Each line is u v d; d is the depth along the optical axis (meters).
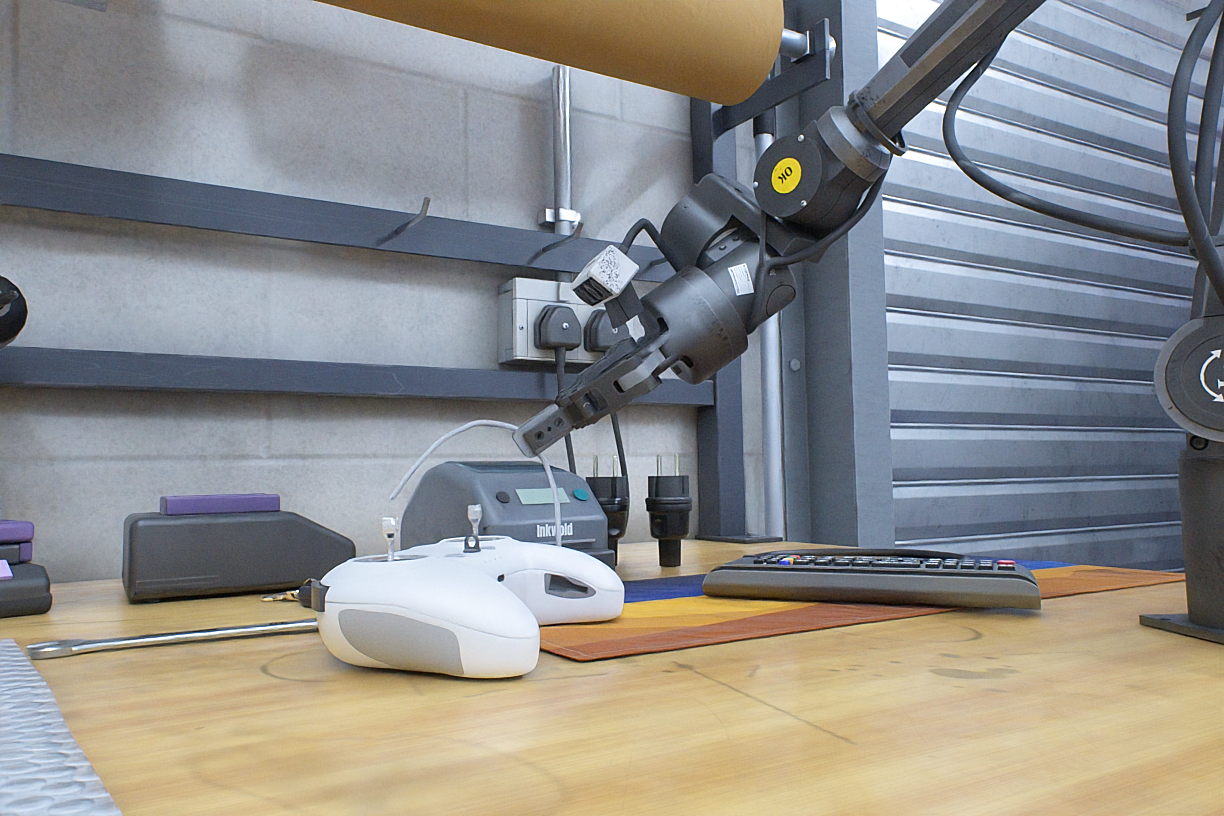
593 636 0.463
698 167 1.147
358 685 0.374
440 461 0.964
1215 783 0.249
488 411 0.997
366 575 0.398
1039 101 1.511
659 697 0.345
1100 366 1.539
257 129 0.890
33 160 0.750
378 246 0.895
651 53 0.866
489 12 0.783
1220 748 0.279
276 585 0.671
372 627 0.385
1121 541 1.521
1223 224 0.455
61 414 0.789
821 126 0.616
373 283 0.939
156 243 0.836
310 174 0.913
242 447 0.863
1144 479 1.576
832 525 1.193
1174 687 0.354
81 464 0.794
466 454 0.980
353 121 0.940
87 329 0.804
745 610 0.544
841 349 1.187
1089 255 1.559
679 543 0.805
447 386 0.929
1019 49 1.506
